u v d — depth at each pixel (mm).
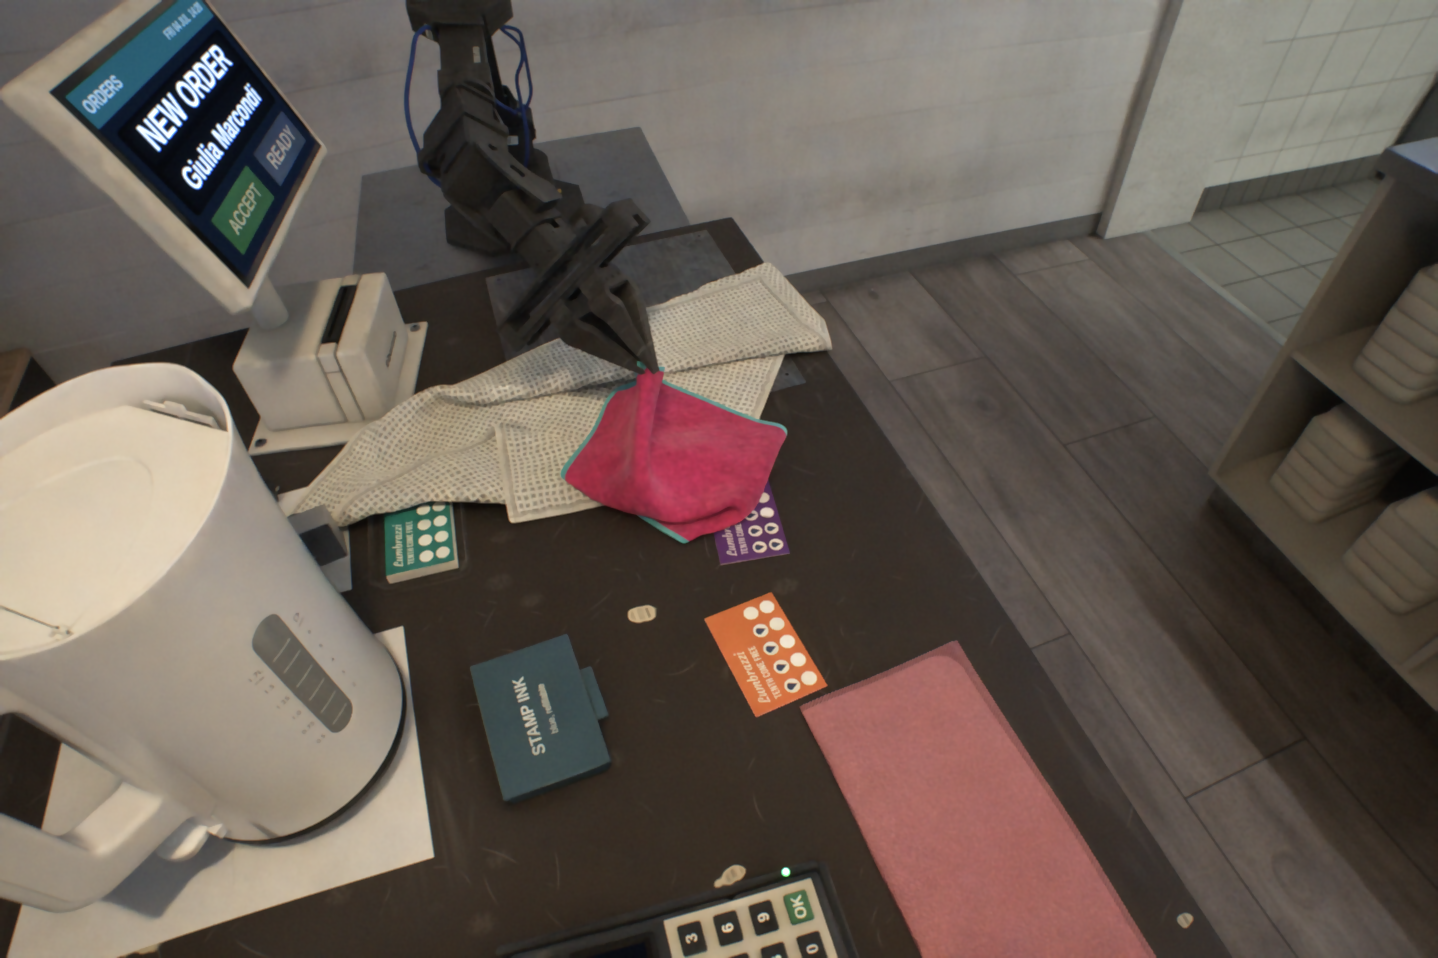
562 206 1159
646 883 463
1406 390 1320
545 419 724
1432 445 1272
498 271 895
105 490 349
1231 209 2741
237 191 563
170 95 525
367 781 476
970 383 2114
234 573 345
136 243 1617
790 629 579
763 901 413
